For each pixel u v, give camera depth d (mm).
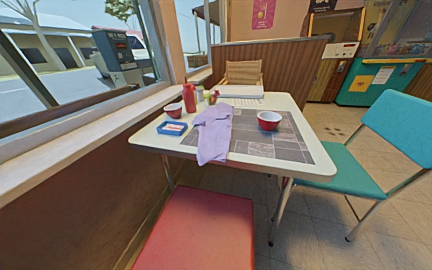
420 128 467
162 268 388
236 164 404
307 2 2213
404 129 513
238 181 1159
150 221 893
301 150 415
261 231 837
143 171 799
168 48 906
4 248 343
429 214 863
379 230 807
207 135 505
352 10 1966
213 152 415
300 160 380
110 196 613
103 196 582
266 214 920
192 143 477
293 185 657
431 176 1096
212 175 1229
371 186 571
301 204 965
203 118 606
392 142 543
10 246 352
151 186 883
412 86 2064
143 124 760
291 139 466
